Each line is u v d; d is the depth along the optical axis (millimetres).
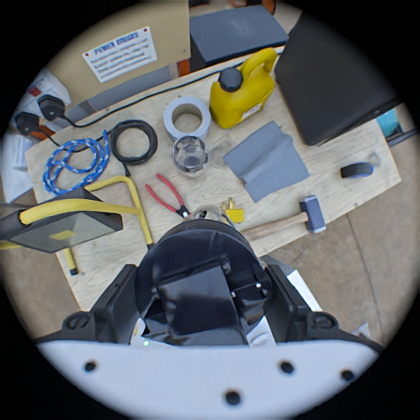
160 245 100
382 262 1435
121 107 496
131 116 503
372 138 544
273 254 1382
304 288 572
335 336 63
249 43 654
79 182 469
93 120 496
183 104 467
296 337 75
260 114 524
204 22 648
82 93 430
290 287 90
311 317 75
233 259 101
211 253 101
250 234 481
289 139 507
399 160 1485
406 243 1458
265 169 503
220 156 513
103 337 70
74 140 463
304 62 390
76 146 491
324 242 1408
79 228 330
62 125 552
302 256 1394
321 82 371
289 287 90
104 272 483
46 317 1261
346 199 530
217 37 648
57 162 467
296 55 403
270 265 111
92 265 481
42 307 1262
